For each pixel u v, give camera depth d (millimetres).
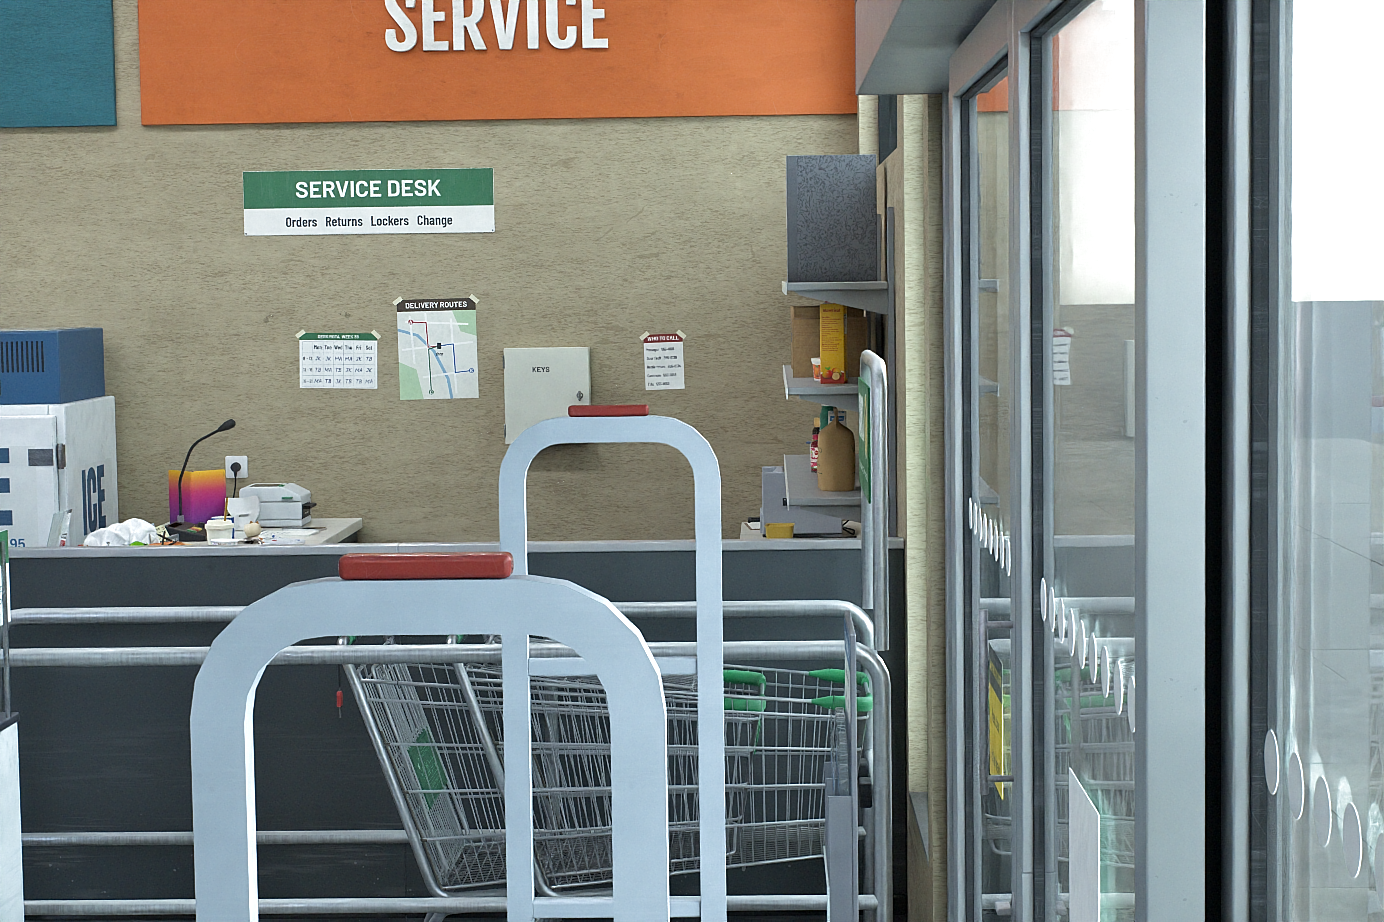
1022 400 2985
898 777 6221
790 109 9049
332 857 6278
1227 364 2008
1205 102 1970
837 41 9026
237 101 9104
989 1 3382
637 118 9097
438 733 5977
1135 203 2027
